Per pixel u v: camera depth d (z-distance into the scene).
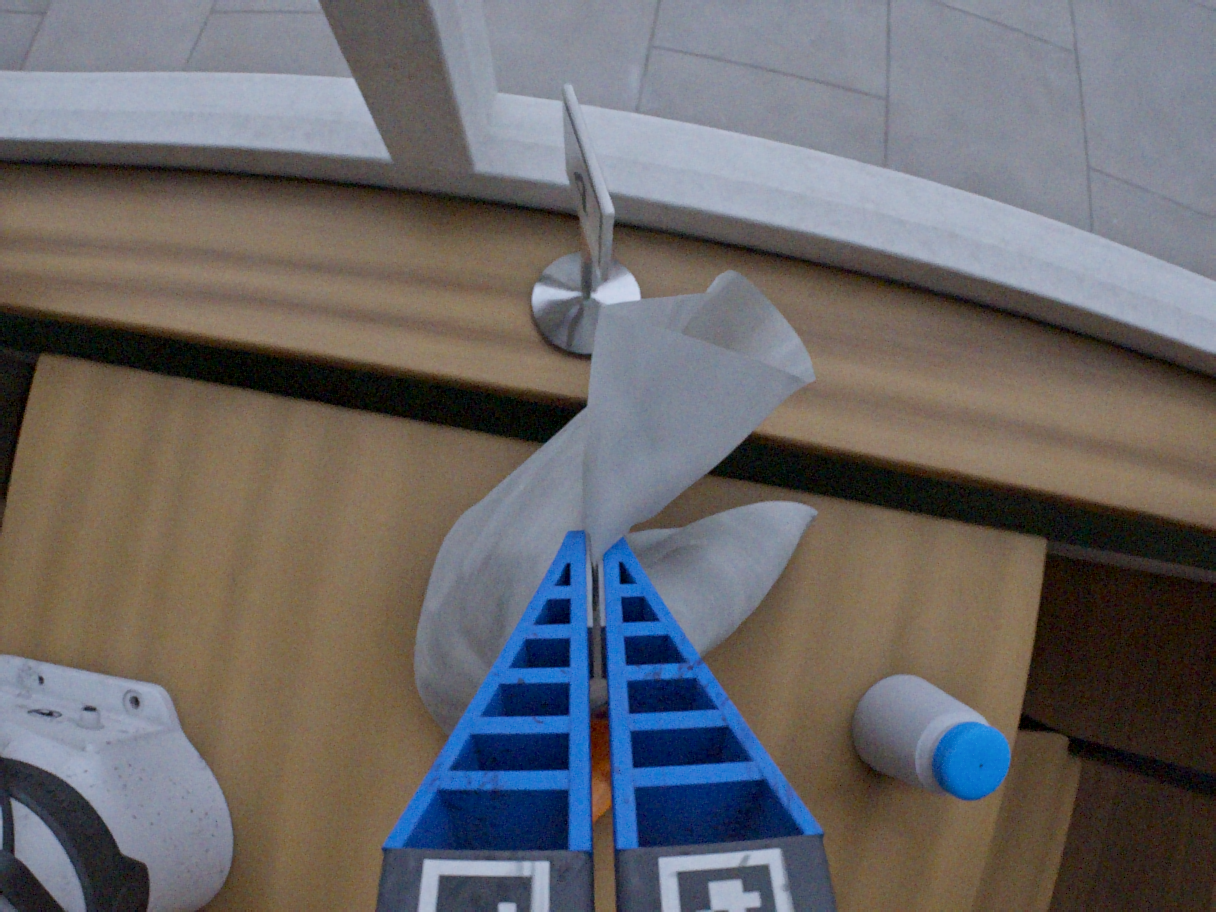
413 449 0.453
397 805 0.426
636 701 0.139
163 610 0.436
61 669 0.421
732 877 0.100
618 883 0.102
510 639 0.145
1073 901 1.119
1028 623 0.448
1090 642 1.182
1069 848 1.133
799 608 0.447
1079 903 1.119
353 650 0.437
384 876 0.100
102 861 0.299
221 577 0.440
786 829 0.111
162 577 0.439
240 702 0.431
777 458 0.825
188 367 0.939
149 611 0.436
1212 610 1.194
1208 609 1.194
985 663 0.445
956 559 0.453
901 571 0.451
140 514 0.443
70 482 0.444
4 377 1.127
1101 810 1.143
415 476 0.451
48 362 0.454
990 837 0.431
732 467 0.946
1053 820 0.705
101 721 0.396
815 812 0.431
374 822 0.424
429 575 0.444
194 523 0.444
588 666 0.146
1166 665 1.179
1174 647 1.183
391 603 0.441
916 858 0.428
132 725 0.411
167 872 0.353
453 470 0.452
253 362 0.819
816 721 0.438
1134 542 0.931
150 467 0.447
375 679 0.435
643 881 0.100
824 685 0.441
